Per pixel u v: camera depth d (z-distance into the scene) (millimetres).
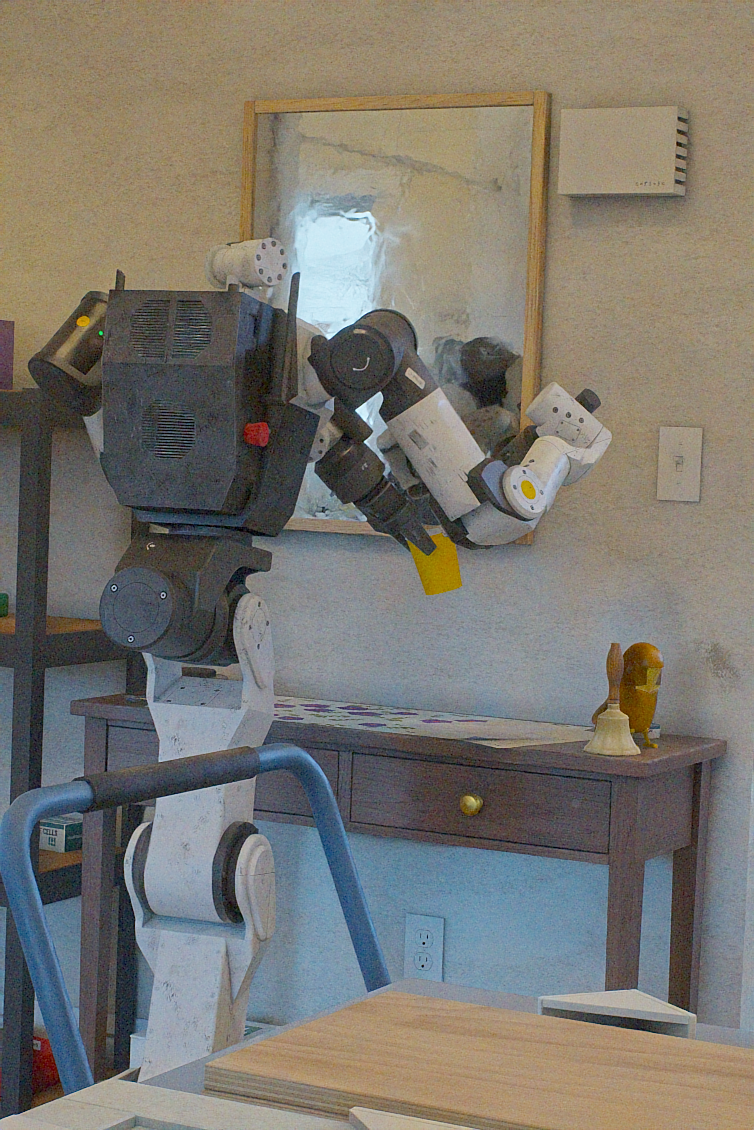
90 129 4295
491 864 3969
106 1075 4008
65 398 3469
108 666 4314
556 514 3895
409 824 3669
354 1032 1929
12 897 1876
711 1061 1882
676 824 3664
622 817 3501
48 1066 4161
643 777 3466
